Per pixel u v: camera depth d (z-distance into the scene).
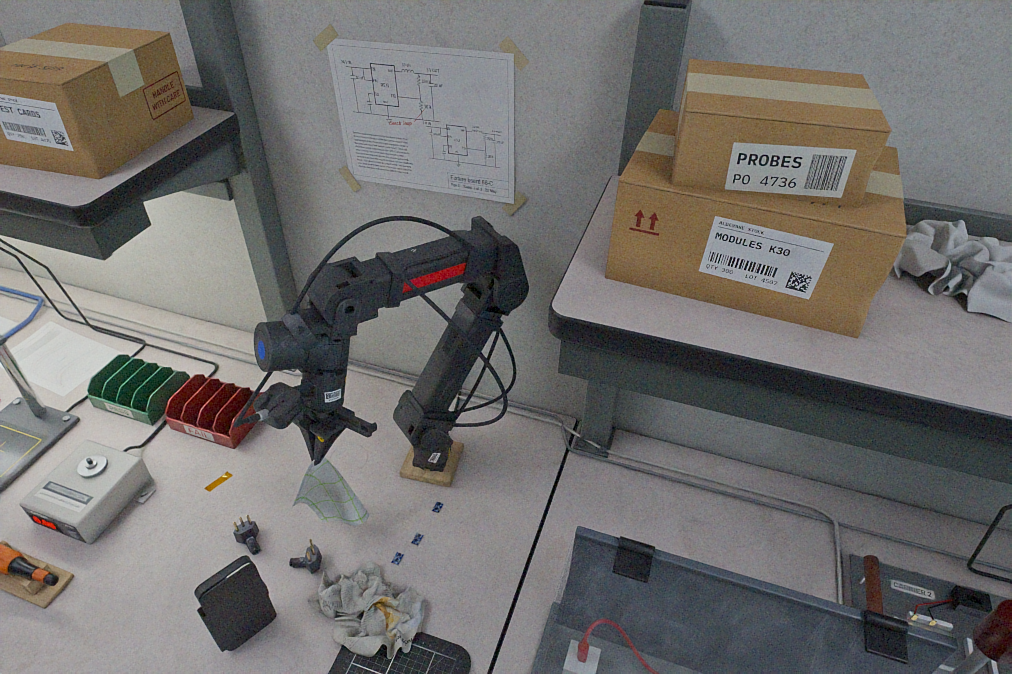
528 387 1.232
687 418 1.145
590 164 0.915
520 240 1.033
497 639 0.916
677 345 0.602
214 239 1.273
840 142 0.536
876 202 0.574
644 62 0.751
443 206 1.043
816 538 1.039
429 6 0.854
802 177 0.562
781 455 1.125
